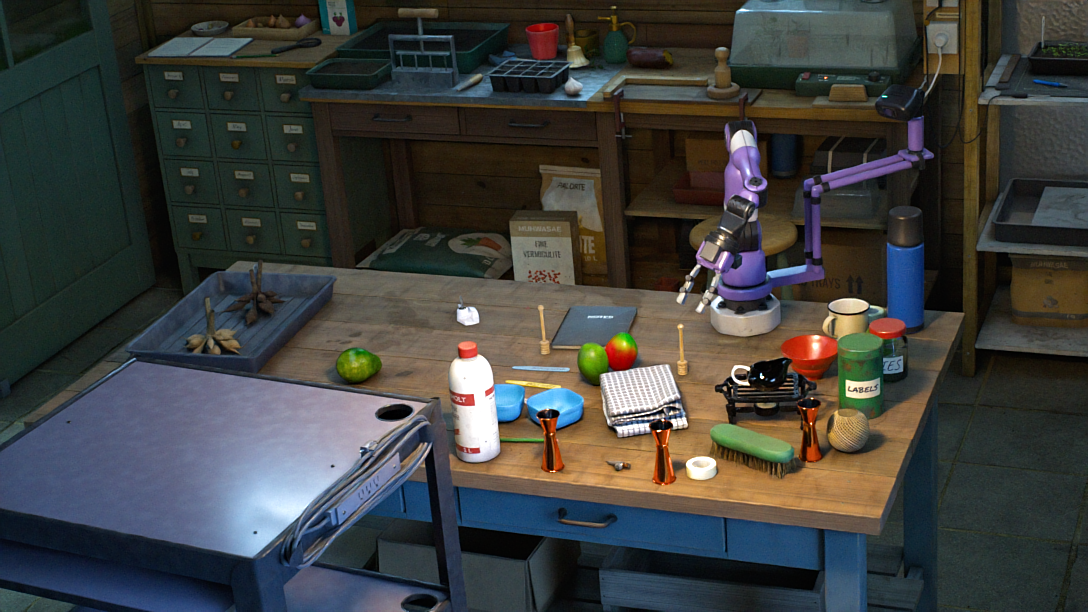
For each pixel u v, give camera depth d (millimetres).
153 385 3325
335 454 3015
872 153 5528
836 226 5331
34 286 6018
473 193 6366
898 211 3793
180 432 3138
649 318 4052
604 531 3475
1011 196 5560
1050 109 5513
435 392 3792
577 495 3396
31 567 2937
